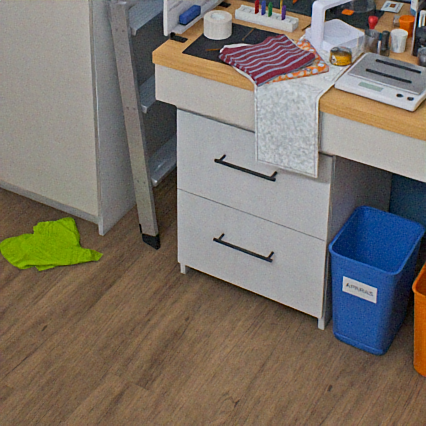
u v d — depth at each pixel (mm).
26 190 3563
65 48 3107
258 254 2943
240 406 2759
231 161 2903
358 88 2569
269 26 2919
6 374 2869
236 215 2975
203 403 2769
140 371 2869
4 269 3249
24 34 3176
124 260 3276
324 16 2743
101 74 3139
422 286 2817
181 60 2755
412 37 2852
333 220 2845
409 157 2508
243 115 2726
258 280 3031
